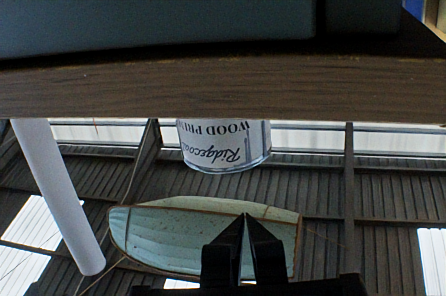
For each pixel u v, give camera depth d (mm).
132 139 7982
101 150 8197
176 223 4127
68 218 428
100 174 7552
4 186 7409
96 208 6794
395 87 176
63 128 8298
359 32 193
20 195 7334
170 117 216
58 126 8302
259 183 6846
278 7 181
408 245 5390
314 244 5670
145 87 207
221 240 254
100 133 8106
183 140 394
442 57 165
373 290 4892
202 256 228
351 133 6308
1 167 7890
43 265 5889
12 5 210
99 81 212
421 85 172
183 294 208
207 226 4053
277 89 191
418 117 182
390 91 178
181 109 210
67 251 6060
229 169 387
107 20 204
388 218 5634
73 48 218
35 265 5901
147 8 195
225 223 4059
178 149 7852
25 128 359
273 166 7062
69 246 453
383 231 5663
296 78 186
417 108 179
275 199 6482
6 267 5878
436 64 165
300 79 185
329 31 197
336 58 176
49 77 218
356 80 179
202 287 213
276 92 192
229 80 194
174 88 204
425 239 5389
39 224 6622
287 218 4129
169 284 5388
